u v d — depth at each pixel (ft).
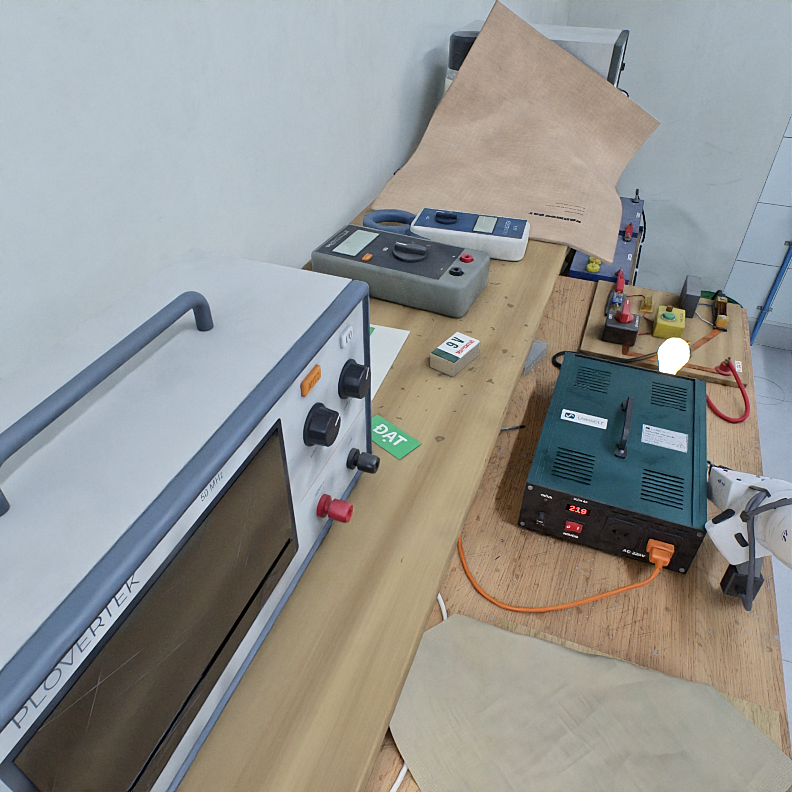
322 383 1.173
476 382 1.836
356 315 1.256
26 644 0.654
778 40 7.077
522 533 3.291
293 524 1.201
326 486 1.325
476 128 3.207
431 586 1.299
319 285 1.251
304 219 2.529
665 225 8.701
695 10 7.189
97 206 1.521
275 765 1.033
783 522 2.416
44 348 1.472
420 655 2.697
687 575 3.095
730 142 7.832
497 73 3.106
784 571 6.141
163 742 0.912
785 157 7.709
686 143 8.015
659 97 7.825
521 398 4.162
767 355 8.991
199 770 1.026
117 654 0.761
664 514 2.957
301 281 1.263
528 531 3.301
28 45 1.261
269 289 1.237
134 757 0.853
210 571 0.932
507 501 3.462
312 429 1.141
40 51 1.288
